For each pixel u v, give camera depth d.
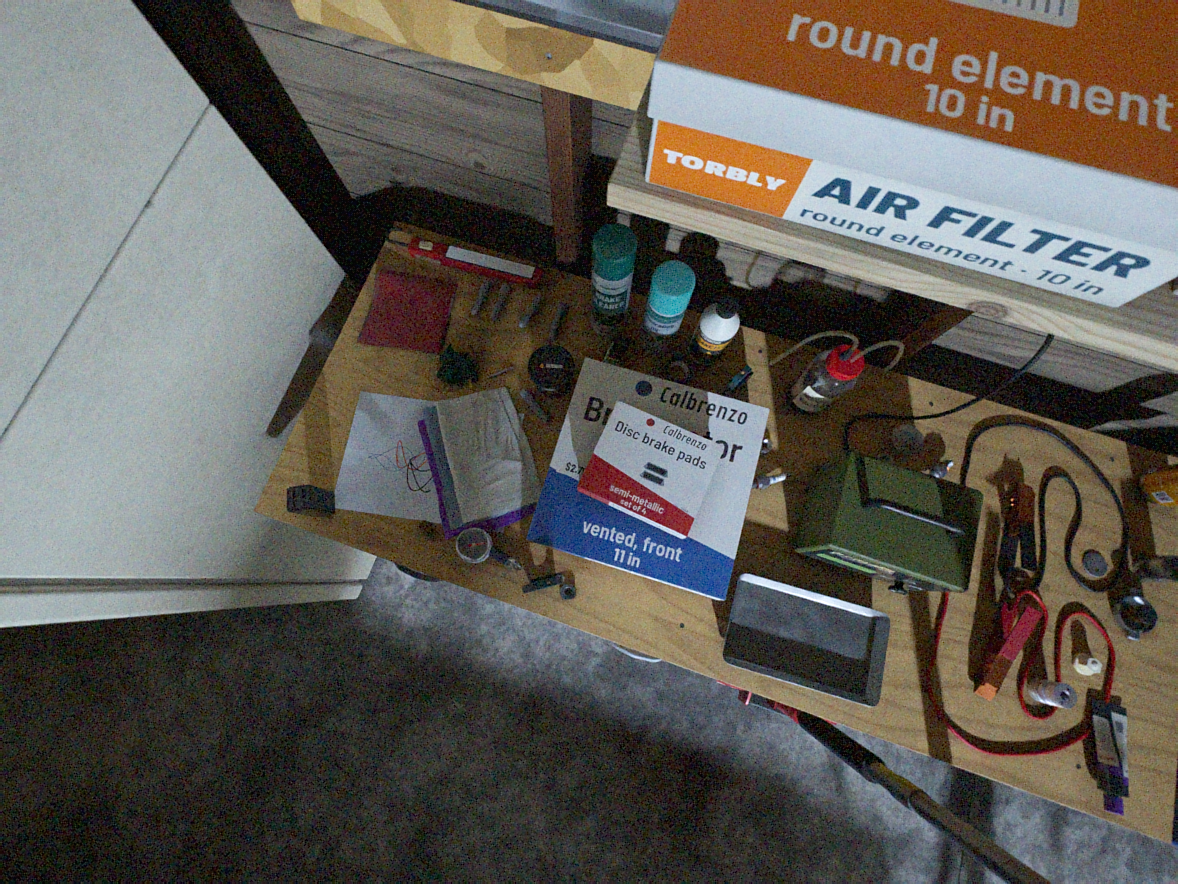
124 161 0.614
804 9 0.250
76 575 0.721
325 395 0.955
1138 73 0.240
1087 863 1.512
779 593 0.858
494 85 0.784
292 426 1.069
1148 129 0.232
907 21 0.248
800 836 1.533
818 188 0.284
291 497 0.836
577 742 1.596
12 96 0.502
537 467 0.921
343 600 1.700
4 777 1.585
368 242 1.390
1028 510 0.871
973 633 0.850
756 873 1.512
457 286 1.005
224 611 1.694
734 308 0.807
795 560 0.880
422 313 0.985
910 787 0.875
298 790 1.571
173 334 0.746
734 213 0.314
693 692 1.627
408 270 1.014
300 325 0.995
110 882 1.518
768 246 0.323
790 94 0.239
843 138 0.249
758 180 0.291
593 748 1.592
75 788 1.576
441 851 1.530
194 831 1.547
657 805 1.555
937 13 0.249
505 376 0.961
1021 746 0.811
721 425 0.853
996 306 0.307
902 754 1.582
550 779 1.573
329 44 0.818
